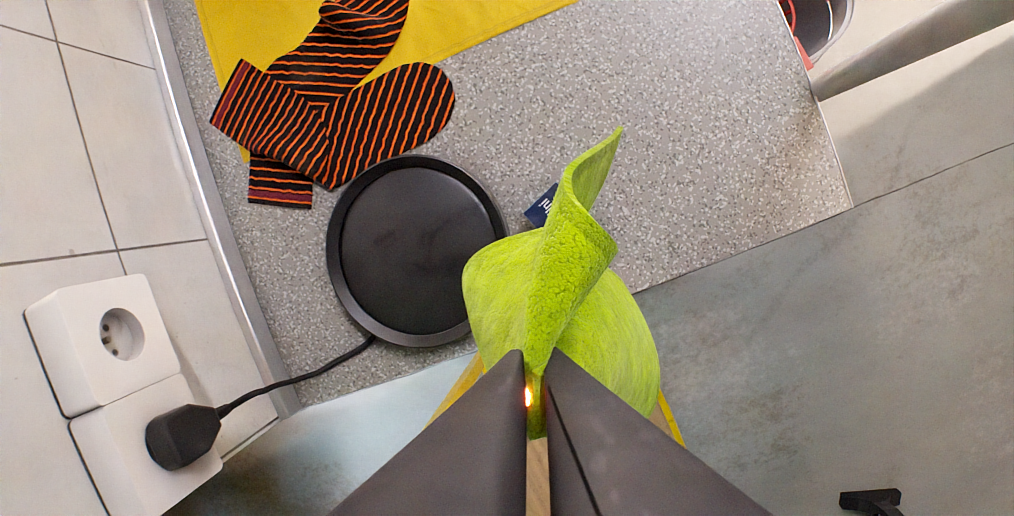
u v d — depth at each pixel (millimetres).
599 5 454
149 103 472
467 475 71
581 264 114
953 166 1163
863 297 1238
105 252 372
